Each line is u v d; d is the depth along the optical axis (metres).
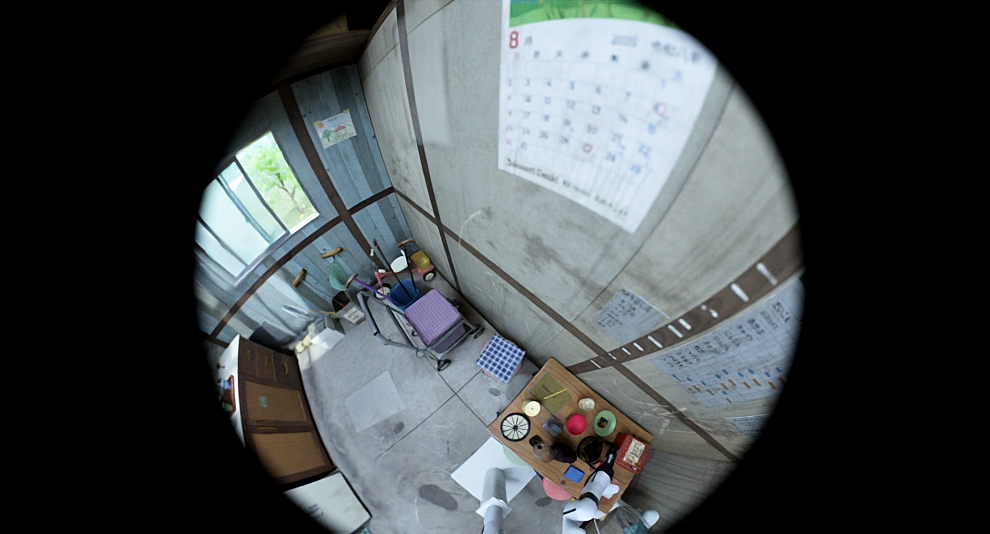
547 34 0.132
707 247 0.179
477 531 0.503
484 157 0.443
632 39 0.076
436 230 1.127
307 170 0.709
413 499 0.631
